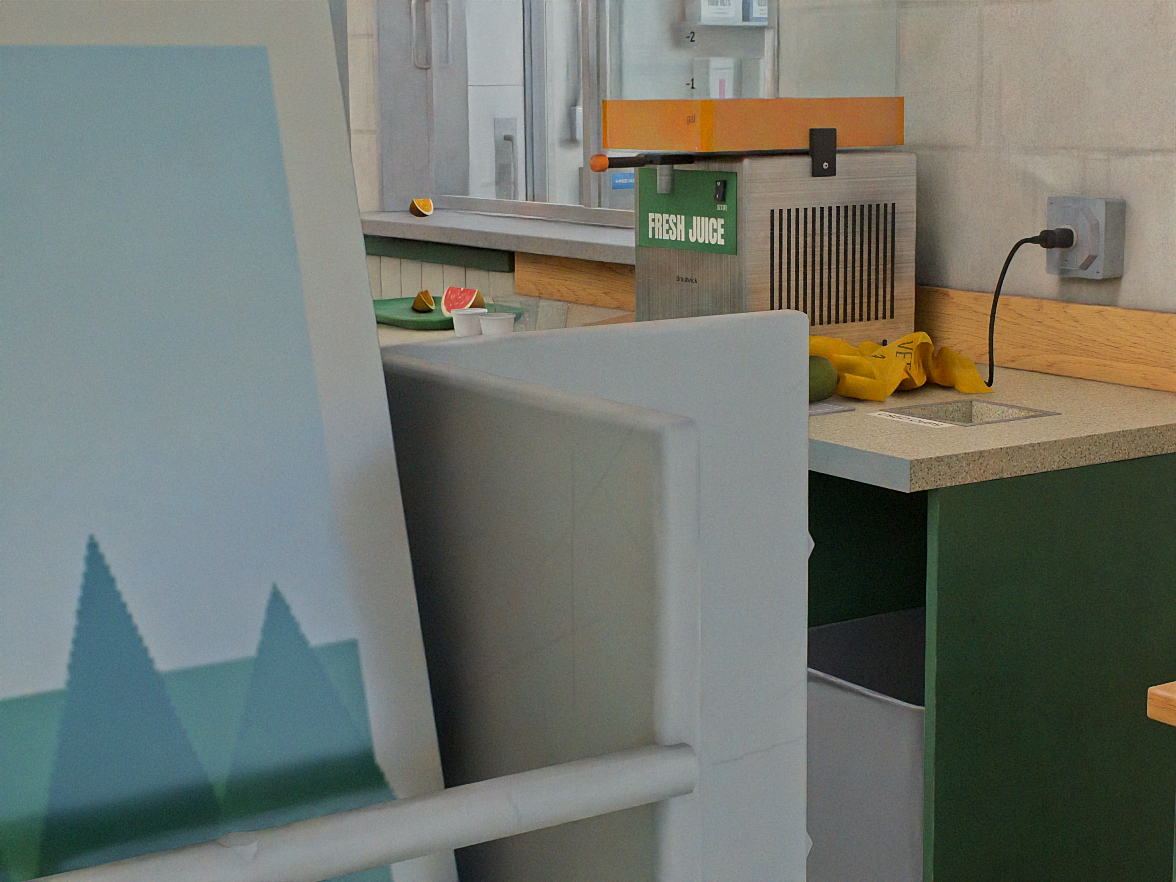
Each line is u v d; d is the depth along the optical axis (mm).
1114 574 2384
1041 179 2816
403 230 4114
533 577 159
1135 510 2389
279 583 156
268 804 154
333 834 131
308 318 160
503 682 165
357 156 4540
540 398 156
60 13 153
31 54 152
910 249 2882
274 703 155
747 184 2717
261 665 155
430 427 171
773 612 214
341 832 132
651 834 149
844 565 2718
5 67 150
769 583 213
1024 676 2327
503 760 166
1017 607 2306
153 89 156
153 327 154
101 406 151
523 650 161
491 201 4286
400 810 134
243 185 159
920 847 2366
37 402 149
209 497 154
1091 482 2343
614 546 149
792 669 216
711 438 206
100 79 154
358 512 161
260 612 155
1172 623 2449
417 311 3650
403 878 159
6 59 150
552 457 155
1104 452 2348
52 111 152
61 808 146
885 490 2739
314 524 159
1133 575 2402
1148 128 2649
